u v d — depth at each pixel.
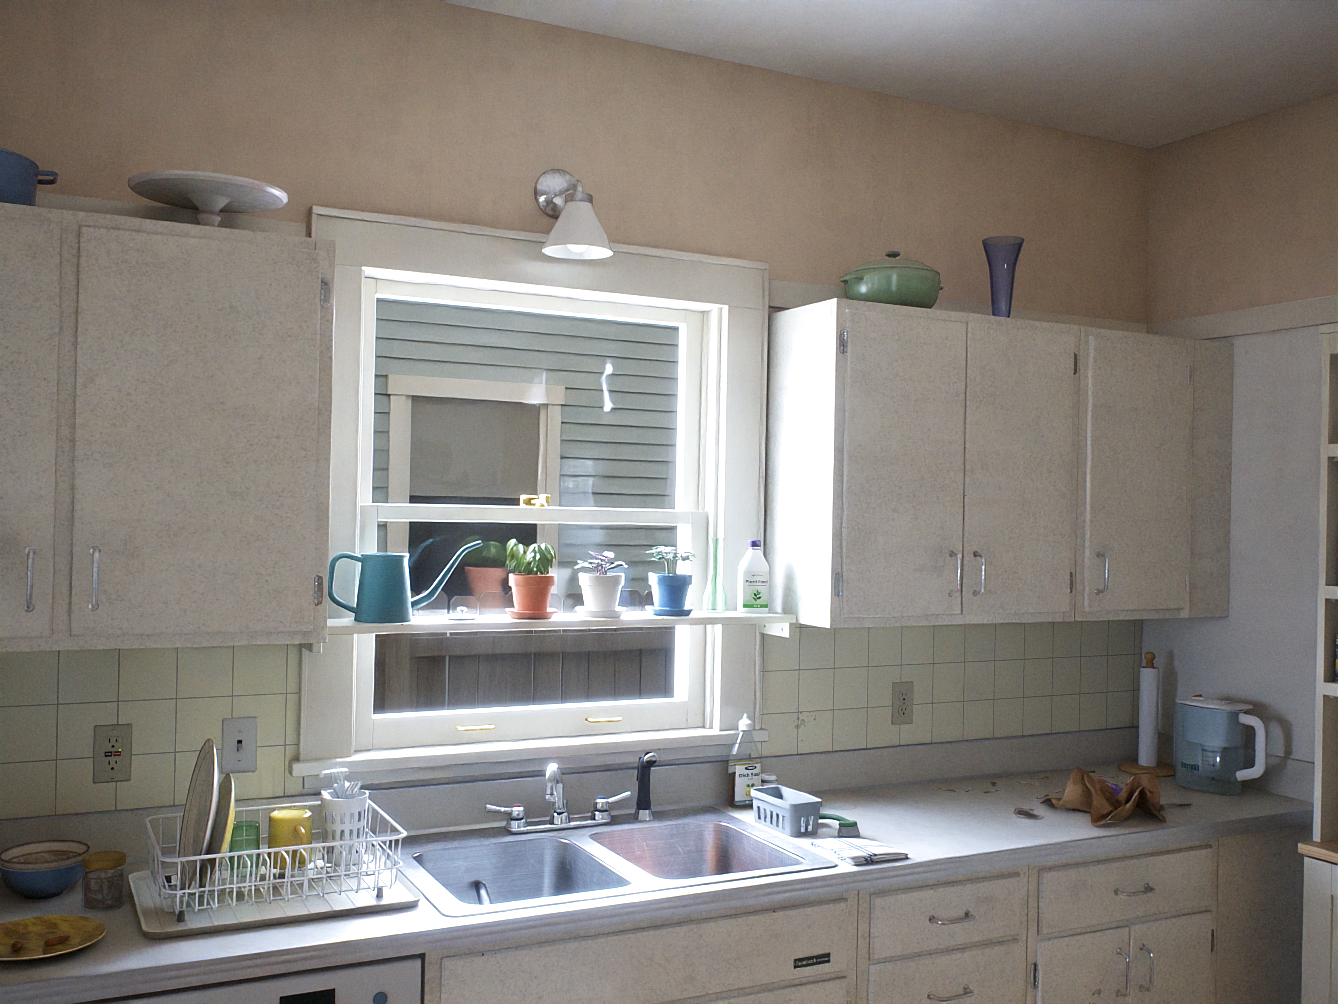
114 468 2.197
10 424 2.123
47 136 2.436
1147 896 2.943
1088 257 3.675
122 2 2.495
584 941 2.293
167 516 2.237
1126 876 2.911
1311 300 3.280
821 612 2.926
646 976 2.350
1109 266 3.713
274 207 2.508
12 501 2.126
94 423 2.182
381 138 2.731
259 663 2.615
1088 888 2.857
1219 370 3.481
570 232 2.736
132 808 2.506
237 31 2.594
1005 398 3.115
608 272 2.956
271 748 2.627
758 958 2.461
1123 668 3.739
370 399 2.815
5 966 1.928
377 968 2.119
